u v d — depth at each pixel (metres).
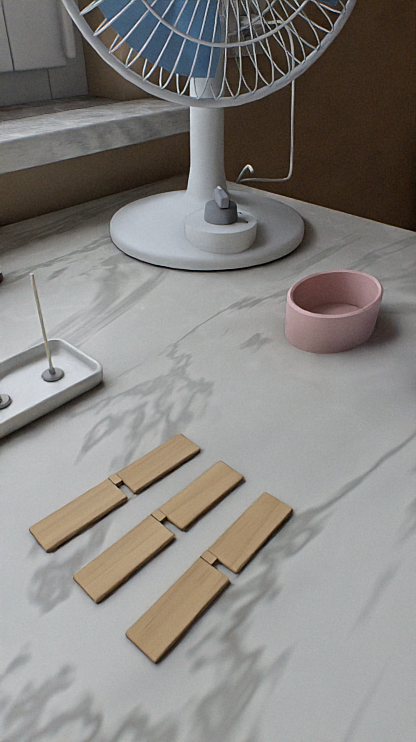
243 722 0.194
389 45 1.061
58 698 0.200
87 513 0.267
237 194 0.578
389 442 0.313
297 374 0.368
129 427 0.323
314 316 0.371
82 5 0.649
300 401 0.344
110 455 0.304
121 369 0.372
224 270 0.503
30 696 0.200
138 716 0.195
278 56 0.841
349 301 0.442
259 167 0.918
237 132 0.843
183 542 0.257
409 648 0.215
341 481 0.288
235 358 0.384
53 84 0.670
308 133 0.982
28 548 0.254
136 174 0.730
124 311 0.439
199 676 0.207
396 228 0.592
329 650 0.215
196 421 0.328
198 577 0.238
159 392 0.351
